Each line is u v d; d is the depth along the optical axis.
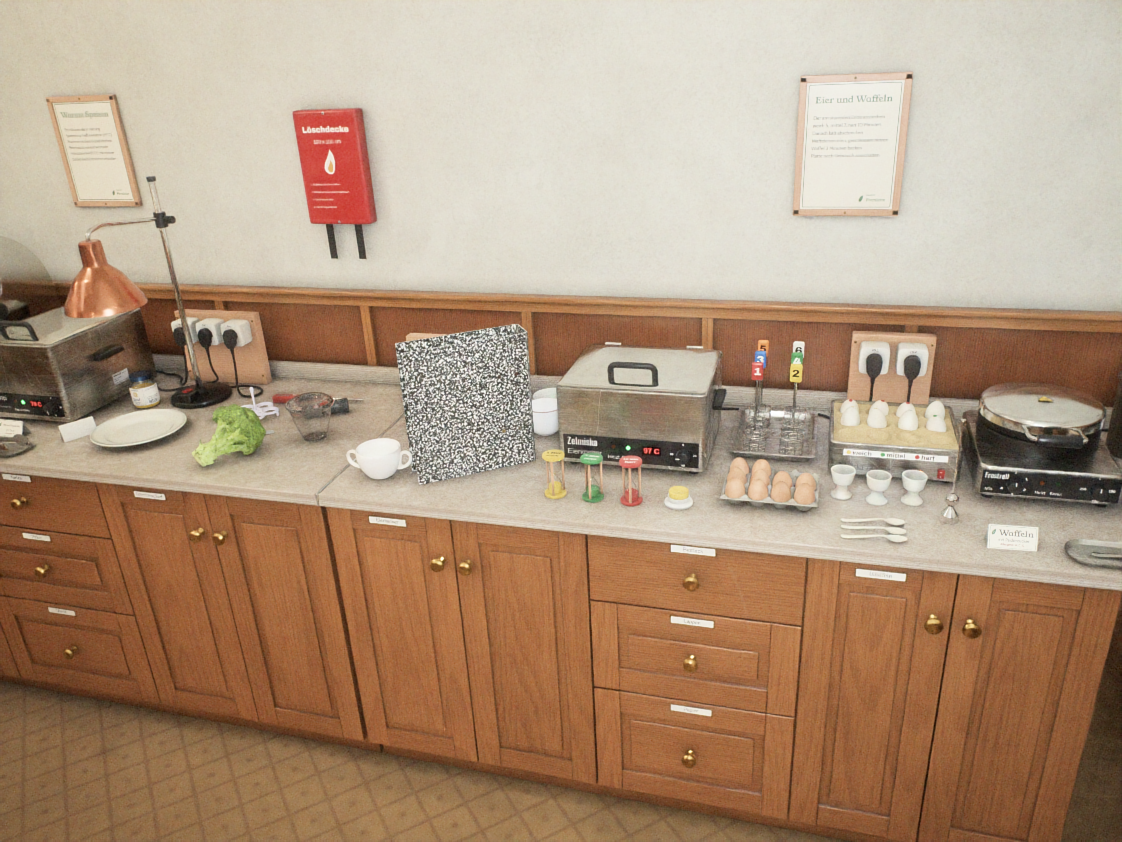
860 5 1.925
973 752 1.824
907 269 2.120
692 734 2.007
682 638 1.912
